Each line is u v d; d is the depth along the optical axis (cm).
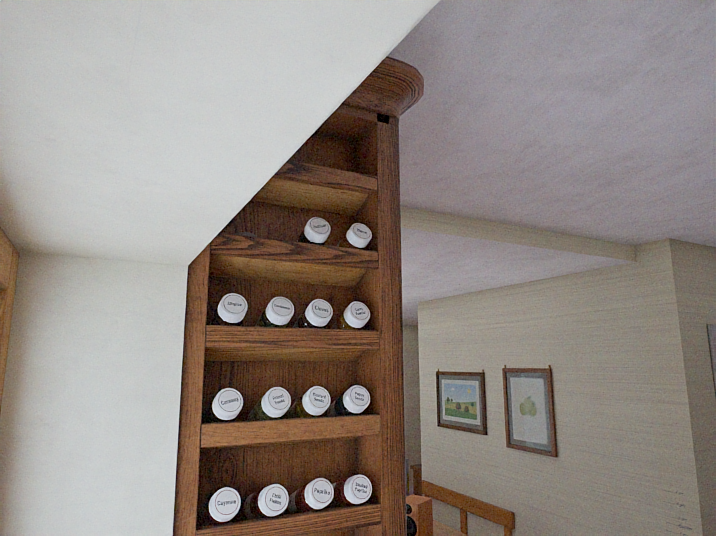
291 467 77.0
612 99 118.5
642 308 261.8
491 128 133.7
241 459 73.7
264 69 21.5
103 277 60.5
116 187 36.0
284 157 30.8
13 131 27.1
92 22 18.4
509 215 213.4
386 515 73.5
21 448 53.9
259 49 20.1
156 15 18.1
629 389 264.5
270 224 82.1
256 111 25.1
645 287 261.3
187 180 34.7
